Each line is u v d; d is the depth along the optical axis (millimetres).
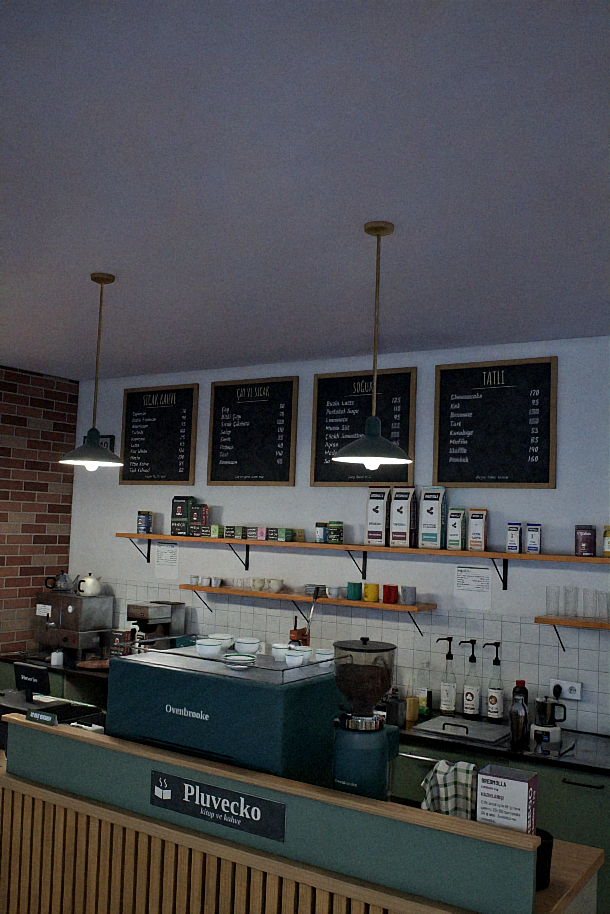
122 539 5990
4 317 4367
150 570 5821
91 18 1691
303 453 5216
